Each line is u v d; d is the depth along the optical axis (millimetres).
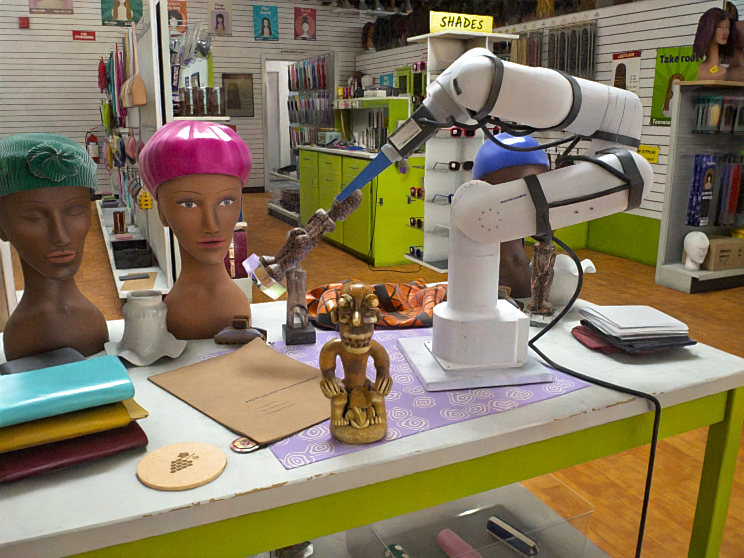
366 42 10132
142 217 5434
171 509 655
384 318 1211
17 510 643
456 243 984
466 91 875
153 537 675
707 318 3916
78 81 8771
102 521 630
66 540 614
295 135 7533
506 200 857
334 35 10148
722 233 4904
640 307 1175
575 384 967
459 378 954
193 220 1068
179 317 1147
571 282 1305
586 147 5877
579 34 5686
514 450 868
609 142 939
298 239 1003
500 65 858
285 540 745
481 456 845
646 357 1079
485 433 819
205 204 1069
